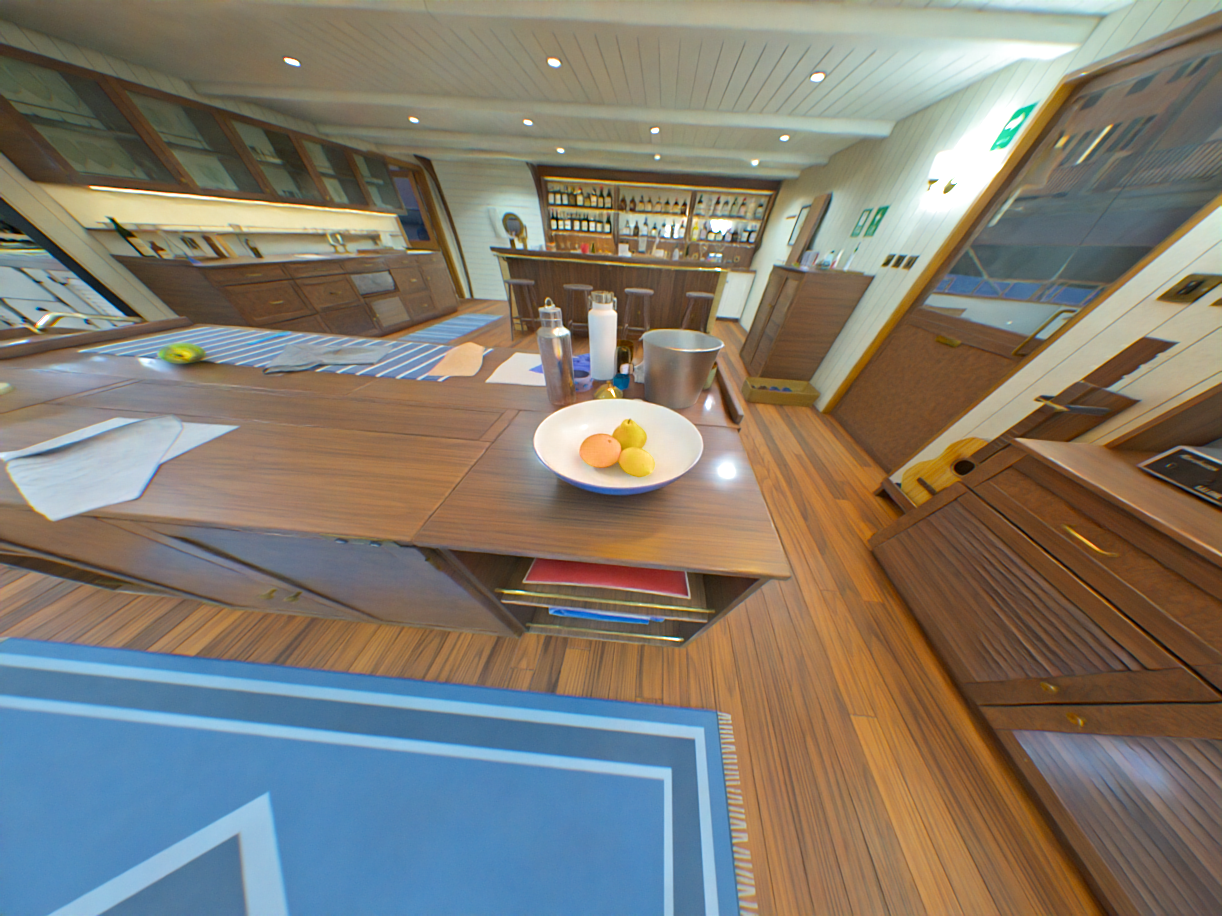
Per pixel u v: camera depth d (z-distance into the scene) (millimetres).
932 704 922
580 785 742
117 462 488
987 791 777
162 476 471
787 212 3787
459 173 4438
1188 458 675
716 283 3481
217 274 2108
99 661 888
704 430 681
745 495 511
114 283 2016
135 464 486
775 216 4189
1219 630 534
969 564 935
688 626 859
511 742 798
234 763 740
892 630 1098
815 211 2904
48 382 690
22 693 822
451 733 805
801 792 757
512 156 3630
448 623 879
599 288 3544
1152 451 822
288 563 546
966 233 1555
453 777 741
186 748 756
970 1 1076
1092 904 648
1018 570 816
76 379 709
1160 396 878
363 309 3186
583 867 646
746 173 3580
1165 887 552
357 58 1743
